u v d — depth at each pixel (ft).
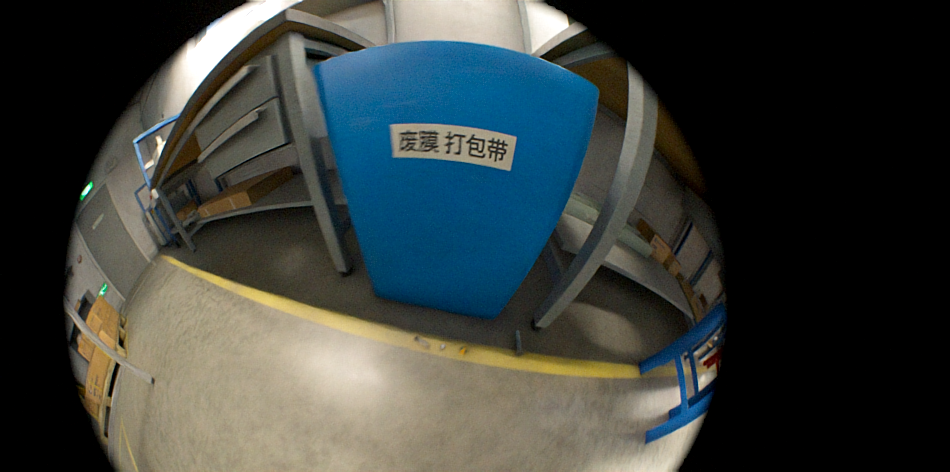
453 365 1.342
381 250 1.266
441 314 1.630
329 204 1.352
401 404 1.194
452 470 0.863
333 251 1.716
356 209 1.039
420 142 0.638
